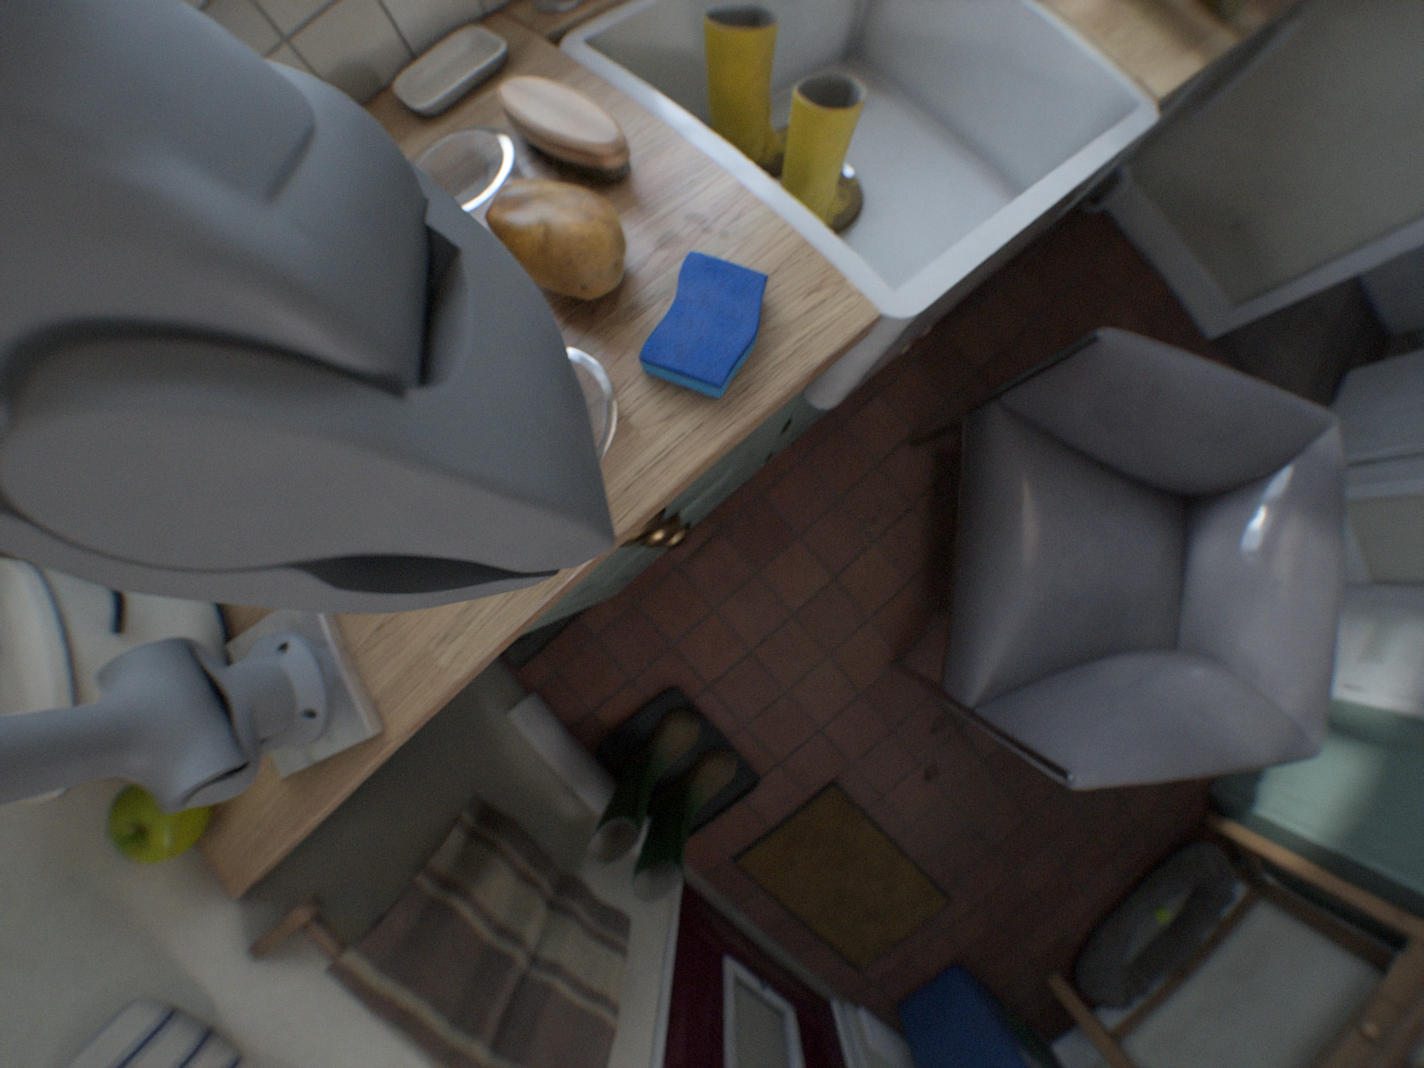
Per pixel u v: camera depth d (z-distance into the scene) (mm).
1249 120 670
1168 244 1116
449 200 80
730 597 1213
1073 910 1152
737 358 295
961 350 1221
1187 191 952
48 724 115
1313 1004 613
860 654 1201
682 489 348
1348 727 847
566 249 258
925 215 577
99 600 215
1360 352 1181
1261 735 472
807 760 1195
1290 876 890
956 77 491
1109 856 1158
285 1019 274
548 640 1213
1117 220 1218
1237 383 484
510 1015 415
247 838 318
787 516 1216
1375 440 906
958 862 1172
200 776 183
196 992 229
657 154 329
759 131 480
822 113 320
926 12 438
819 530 1214
